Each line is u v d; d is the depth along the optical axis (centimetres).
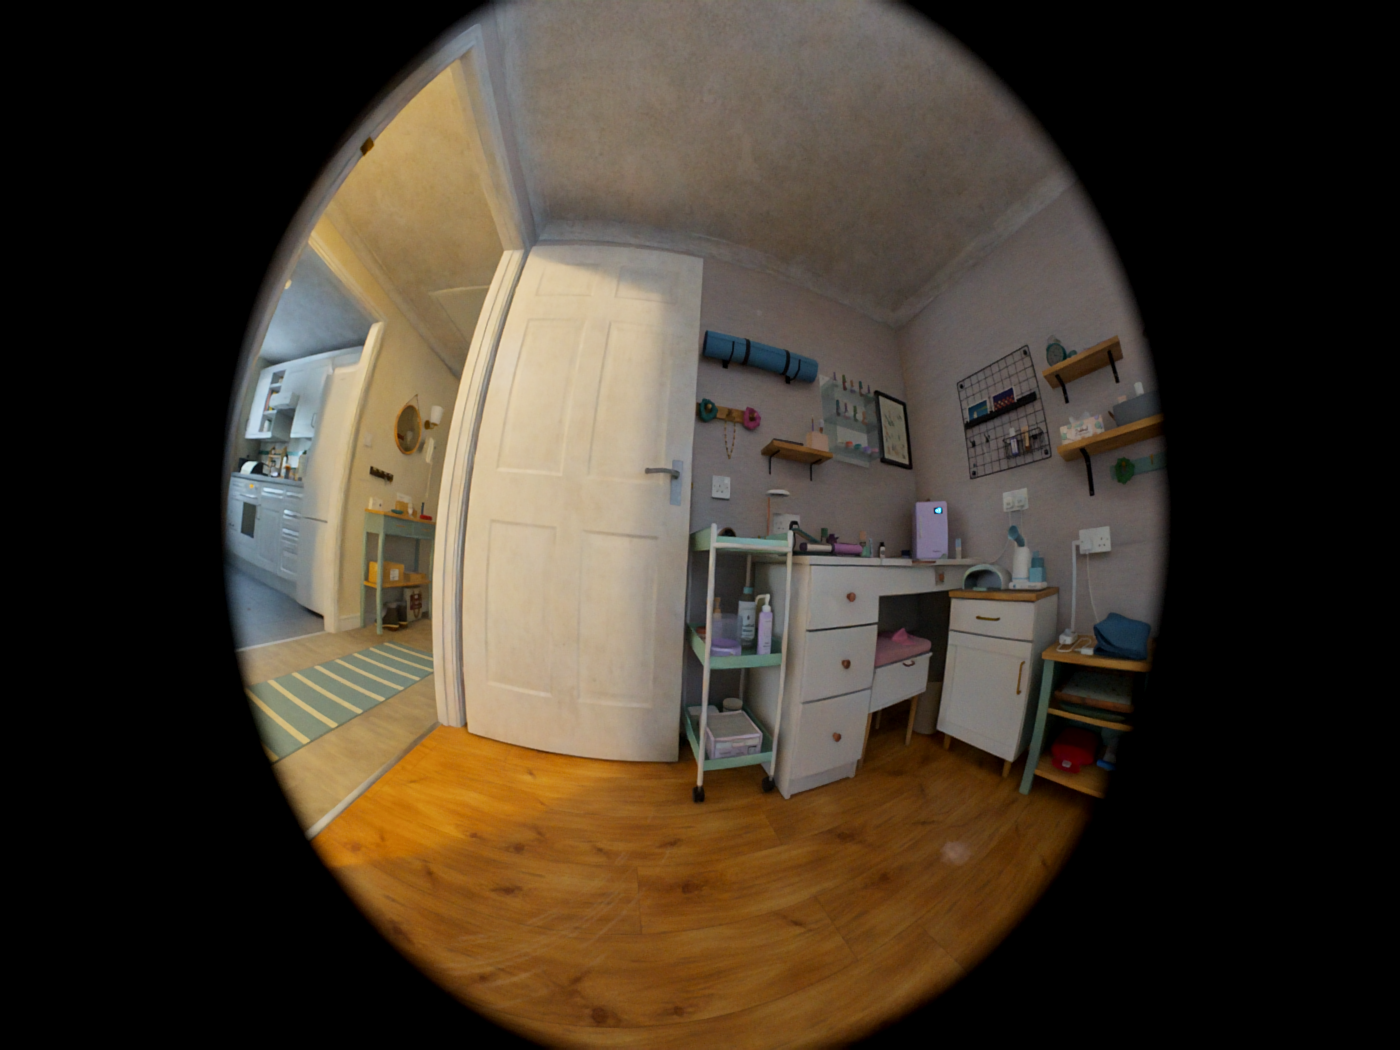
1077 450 59.4
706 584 135.3
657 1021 18.7
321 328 136.0
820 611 91.2
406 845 34.3
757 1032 16.4
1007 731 62.6
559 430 113.4
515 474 108.0
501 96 54.8
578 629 107.0
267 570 103.7
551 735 99.3
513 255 118.2
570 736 100.8
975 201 79.1
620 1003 21.1
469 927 25.2
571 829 63.9
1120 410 38.7
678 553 116.6
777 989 24.2
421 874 30.0
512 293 120.3
